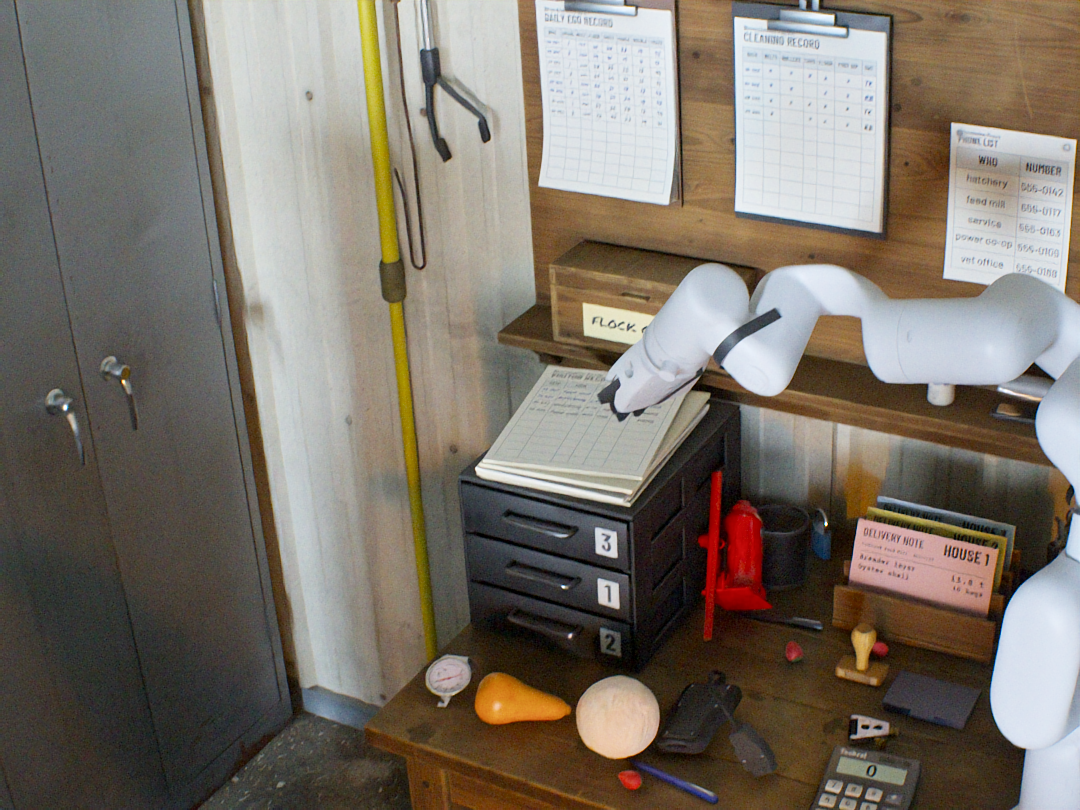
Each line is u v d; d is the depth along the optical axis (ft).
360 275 9.493
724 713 6.929
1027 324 5.267
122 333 9.095
